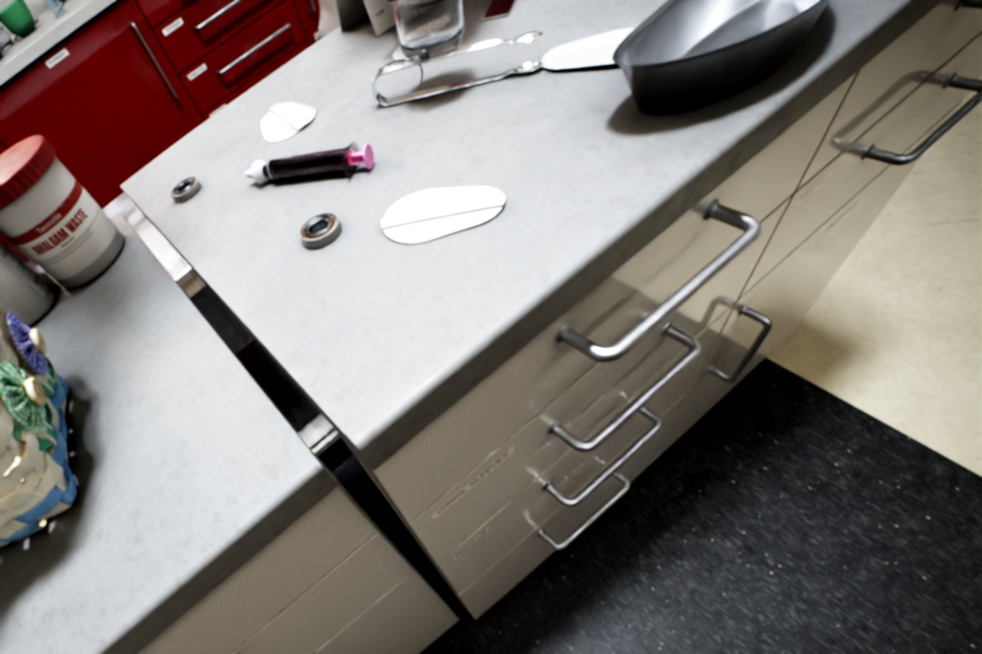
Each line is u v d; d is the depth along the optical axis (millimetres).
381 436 226
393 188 305
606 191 243
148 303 377
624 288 311
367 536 387
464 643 982
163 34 1291
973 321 915
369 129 353
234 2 1307
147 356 343
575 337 291
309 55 471
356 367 242
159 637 303
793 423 952
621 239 232
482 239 256
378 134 345
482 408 307
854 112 344
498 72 334
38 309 424
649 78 235
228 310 366
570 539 675
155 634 262
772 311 664
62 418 313
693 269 363
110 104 1334
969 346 897
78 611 256
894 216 1078
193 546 250
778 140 298
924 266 1000
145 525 268
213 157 425
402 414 224
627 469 793
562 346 315
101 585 259
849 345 981
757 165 305
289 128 399
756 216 368
